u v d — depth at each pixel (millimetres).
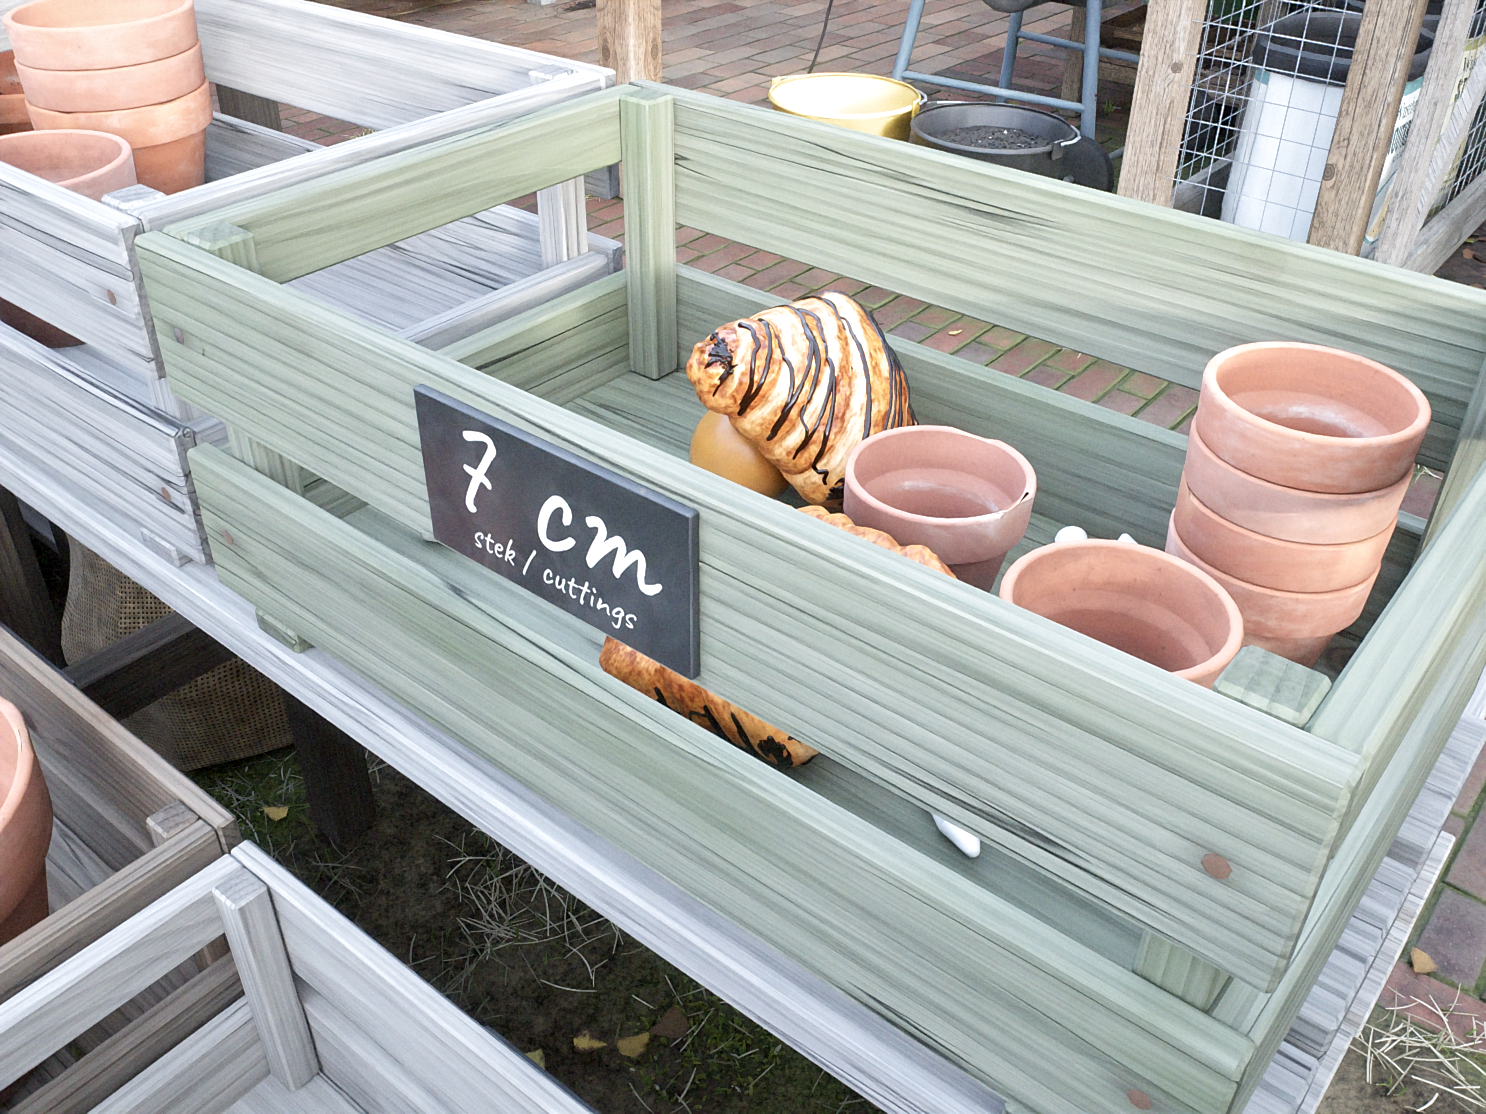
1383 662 285
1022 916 343
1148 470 558
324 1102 686
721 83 3432
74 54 757
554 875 477
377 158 574
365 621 495
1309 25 2315
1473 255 2532
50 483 661
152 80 781
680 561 351
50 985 569
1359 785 267
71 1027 580
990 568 503
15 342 615
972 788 323
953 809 331
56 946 595
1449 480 458
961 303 581
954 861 431
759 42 3787
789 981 420
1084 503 586
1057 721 295
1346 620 454
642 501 350
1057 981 334
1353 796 262
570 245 708
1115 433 560
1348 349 481
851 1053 402
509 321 645
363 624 497
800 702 351
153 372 528
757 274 2402
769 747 434
